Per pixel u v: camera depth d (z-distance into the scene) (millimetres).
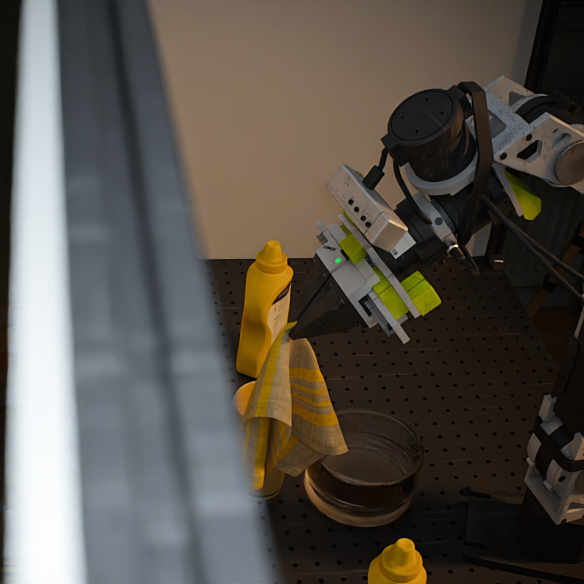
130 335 152
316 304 988
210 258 1790
